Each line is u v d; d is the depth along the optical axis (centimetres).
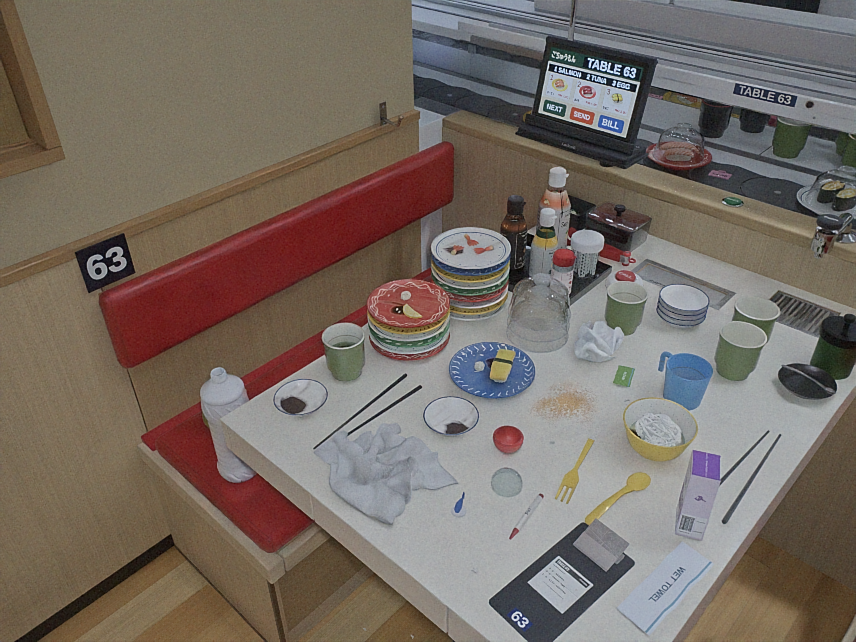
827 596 173.7
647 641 90.6
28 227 130.2
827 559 176.1
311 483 111.3
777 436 118.0
